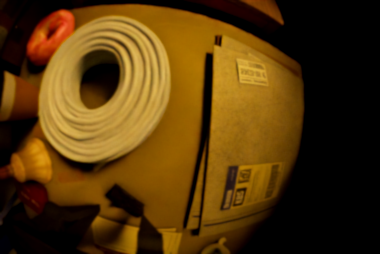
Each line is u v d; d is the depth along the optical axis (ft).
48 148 0.395
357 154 0.540
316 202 1.619
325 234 0.518
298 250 0.561
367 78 1.030
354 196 0.283
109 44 0.321
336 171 1.067
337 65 1.850
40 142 0.368
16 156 0.203
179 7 3.372
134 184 0.514
